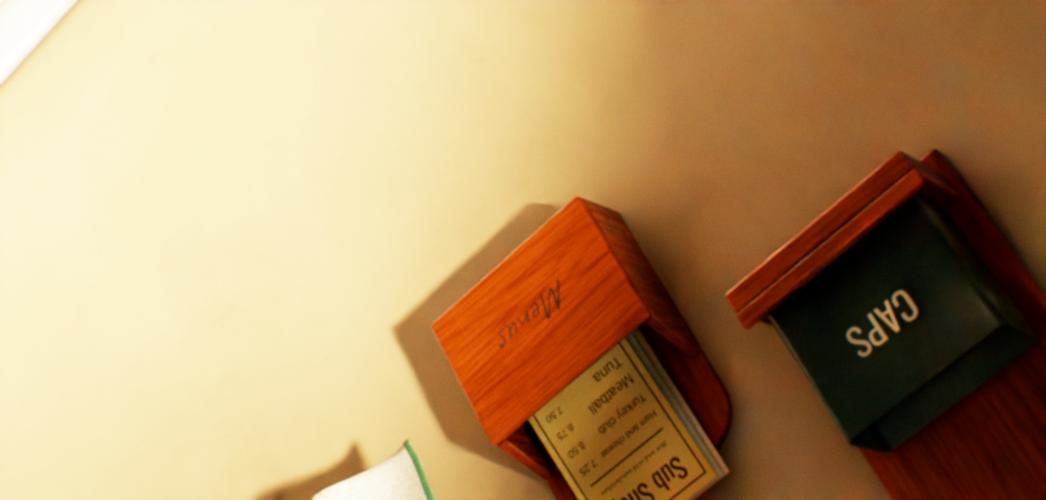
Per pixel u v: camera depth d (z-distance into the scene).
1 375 1.620
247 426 1.428
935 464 1.064
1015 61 1.107
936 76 1.136
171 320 1.504
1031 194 1.083
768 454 1.151
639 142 1.260
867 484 1.107
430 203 1.362
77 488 1.530
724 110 1.224
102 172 1.595
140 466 1.490
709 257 1.207
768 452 1.152
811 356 1.053
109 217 1.577
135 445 1.499
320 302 1.408
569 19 1.320
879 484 1.102
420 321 1.345
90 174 1.605
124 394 1.520
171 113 1.557
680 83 1.250
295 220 1.443
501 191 1.324
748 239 1.192
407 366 1.343
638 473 1.185
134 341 1.526
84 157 1.614
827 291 1.055
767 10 1.220
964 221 1.085
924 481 1.066
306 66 1.471
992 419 1.049
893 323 1.026
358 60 1.438
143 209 1.553
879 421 1.084
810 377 1.051
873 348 1.031
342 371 1.380
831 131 1.172
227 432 1.439
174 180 1.537
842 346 1.042
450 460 1.301
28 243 1.636
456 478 1.295
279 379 1.417
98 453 1.524
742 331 1.181
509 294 1.228
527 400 1.201
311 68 1.467
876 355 1.029
